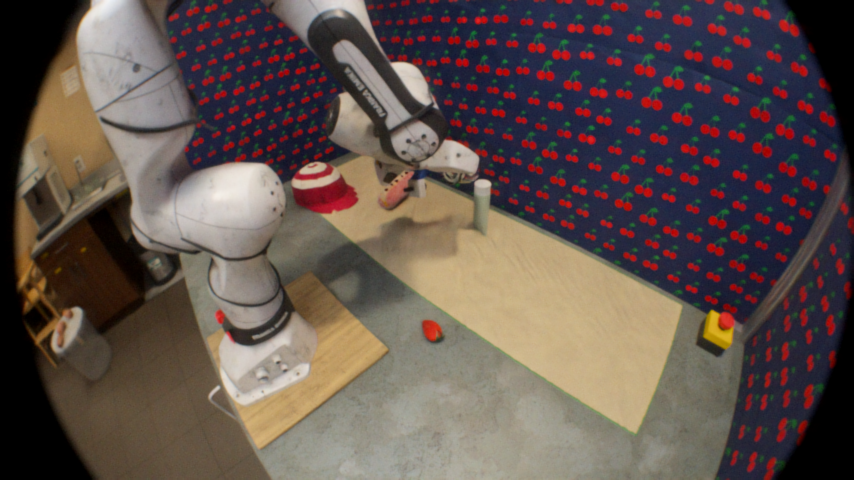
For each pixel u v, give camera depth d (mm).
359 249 794
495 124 765
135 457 799
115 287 1379
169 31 563
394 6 767
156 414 1026
